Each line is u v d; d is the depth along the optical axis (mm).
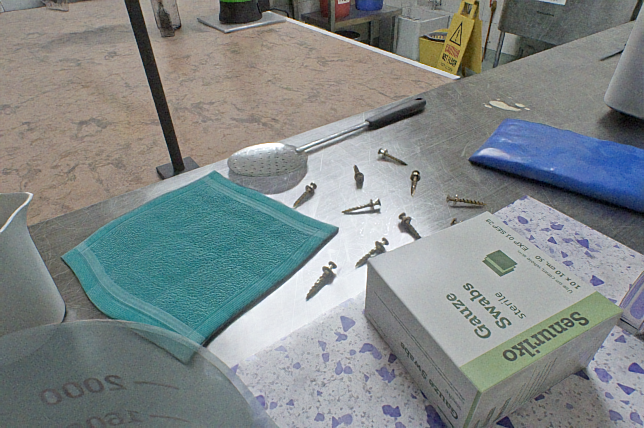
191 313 346
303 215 447
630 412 275
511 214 444
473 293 276
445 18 3538
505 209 451
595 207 454
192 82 1016
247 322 344
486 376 229
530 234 418
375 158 549
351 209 455
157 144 767
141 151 747
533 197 471
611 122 614
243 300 355
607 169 478
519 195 475
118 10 1686
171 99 935
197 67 1104
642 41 555
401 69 1053
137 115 871
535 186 488
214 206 465
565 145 526
